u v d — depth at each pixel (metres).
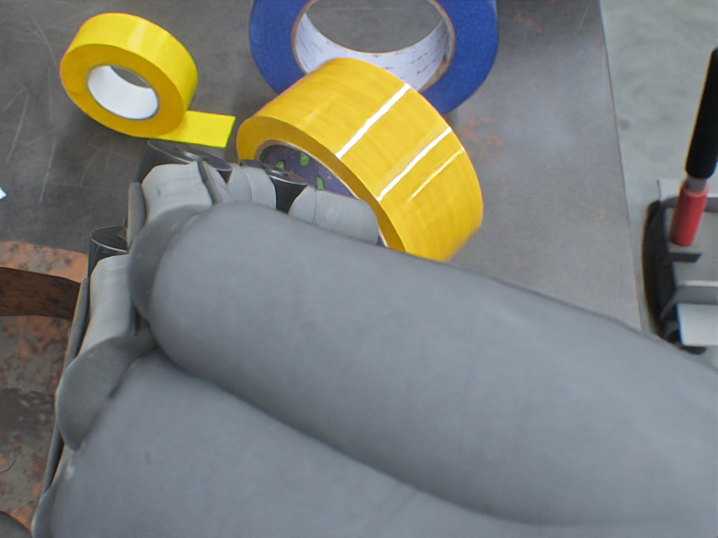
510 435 0.065
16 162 0.435
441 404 0.068
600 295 0.381
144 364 0.089
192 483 0.077
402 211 0.303
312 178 0.385
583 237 0.399
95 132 0.445
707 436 0.062
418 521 0.068
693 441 0.062
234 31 0.487
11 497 0.330
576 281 0.386
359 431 0.071
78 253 0.338
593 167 0.423
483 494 0.066
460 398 0.067
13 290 0.351
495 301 0.073
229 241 0.080
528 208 0.410
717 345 1.255
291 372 0.074
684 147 1.596
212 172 0.114
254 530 0.073
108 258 0.131
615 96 1.675
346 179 0.304
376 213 0.305
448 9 0.369
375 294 0.074
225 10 0.498
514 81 0.459
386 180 0.301
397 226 0.303
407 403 0.069
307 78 0.333
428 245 0.317
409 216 0.306
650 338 0.071
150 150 0.119
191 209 0.090
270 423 0.077
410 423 0.069
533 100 0.450
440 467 0.068
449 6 0.367
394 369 0.070
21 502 0.329
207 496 0.076
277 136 0.322
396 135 0.306
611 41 1.766
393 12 0.493
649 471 0.061
